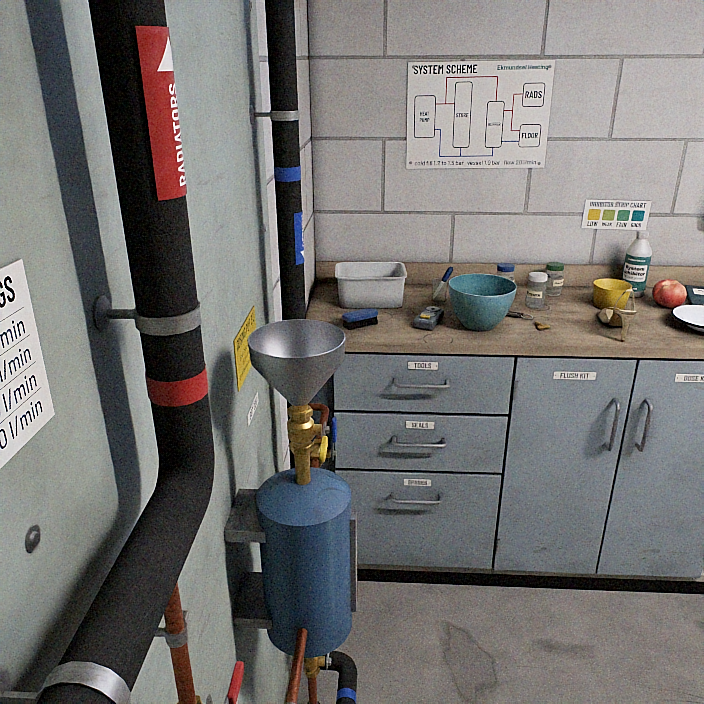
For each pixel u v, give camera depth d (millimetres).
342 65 1890
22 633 416
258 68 1098
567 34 1824
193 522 519
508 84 1884
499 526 1946
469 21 1825
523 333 1754
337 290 2079
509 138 1946
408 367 1739
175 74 684
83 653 387
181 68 702
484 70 1872
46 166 433
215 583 887
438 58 1870
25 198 409
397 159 1992
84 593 500
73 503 480
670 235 2042
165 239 470
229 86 908
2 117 383
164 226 466
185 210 480
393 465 1876
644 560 1969
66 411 467
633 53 1835
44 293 434
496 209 2039
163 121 440
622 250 2071
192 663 788
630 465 1831
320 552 916
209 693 868
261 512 917
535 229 2059
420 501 1877
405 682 1801
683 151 1939
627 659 1867
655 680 1804
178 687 571
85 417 496
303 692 1774
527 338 1723
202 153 786
